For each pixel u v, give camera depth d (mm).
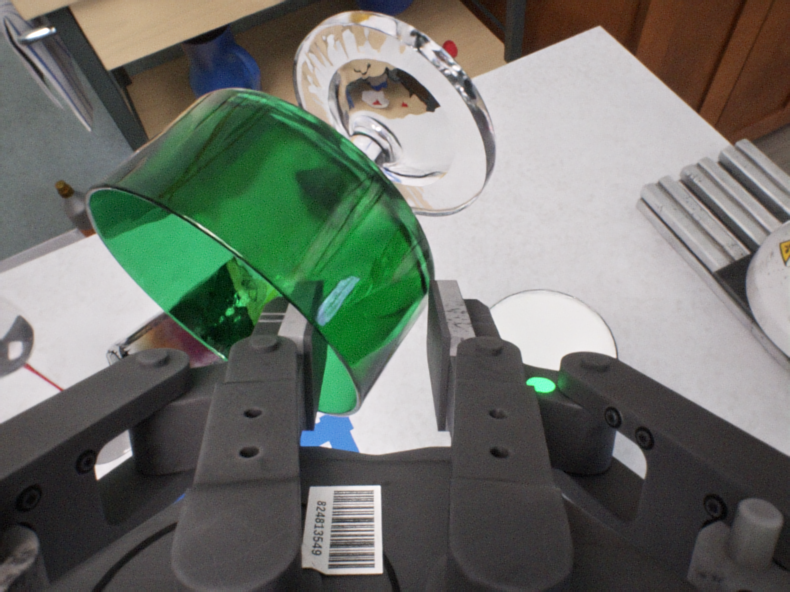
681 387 503
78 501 90
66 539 90
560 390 112
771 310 468
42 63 768
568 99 680
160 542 71
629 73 692
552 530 62
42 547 86
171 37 777
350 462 85
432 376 145
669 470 92
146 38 763
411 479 82
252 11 802
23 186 1312
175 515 75
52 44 842
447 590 62
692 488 88
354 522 74
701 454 87
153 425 106
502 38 1310
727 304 532
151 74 1187
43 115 1218
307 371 125
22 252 1433
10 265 1434
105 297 599
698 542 82
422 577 67
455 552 59
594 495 108
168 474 110
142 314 585
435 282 152
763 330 483
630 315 540
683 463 89
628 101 670
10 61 1116
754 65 1178
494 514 64
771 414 485
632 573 68
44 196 1353
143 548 70
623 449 482
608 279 560
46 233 1427
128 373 104
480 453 78
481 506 65
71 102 812
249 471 73
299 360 121
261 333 132
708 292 544
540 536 61
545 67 709
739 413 488
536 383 114
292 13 1246
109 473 110
